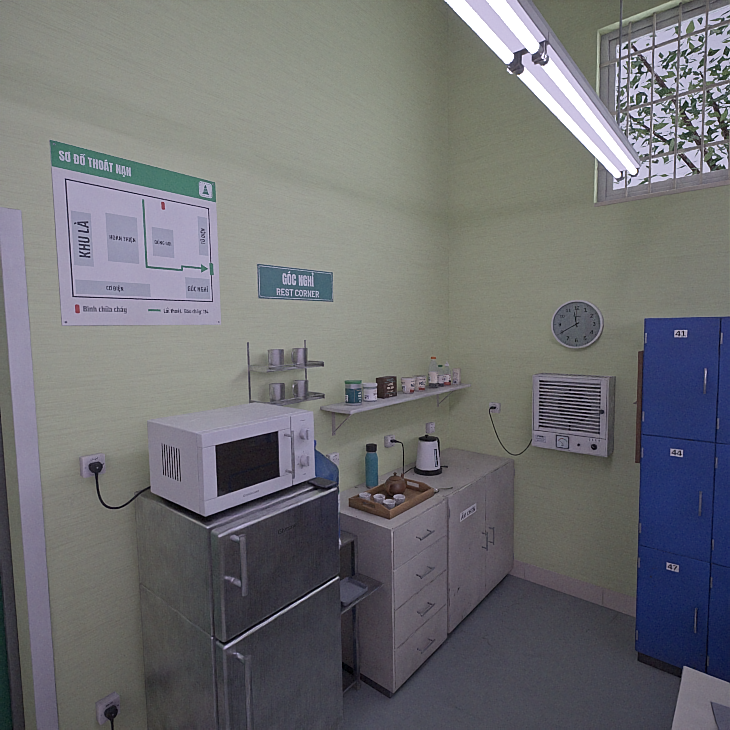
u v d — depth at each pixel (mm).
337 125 2495
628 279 2698
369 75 2682
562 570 3062
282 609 1520
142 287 1730
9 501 1543
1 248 1400
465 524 2678
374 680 2255
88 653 1634
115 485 1684
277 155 2193
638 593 2369
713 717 1212
